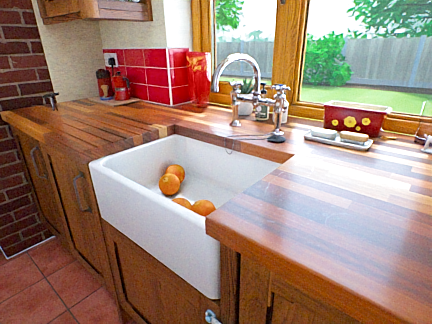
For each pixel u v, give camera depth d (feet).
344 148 2.878
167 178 3.414
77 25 5.458
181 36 4.807
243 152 3.183
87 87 5.915
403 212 1.790
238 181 3.465
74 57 5.564
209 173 3.786
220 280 2.038
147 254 2.774
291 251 1.473
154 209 2.313
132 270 3.276
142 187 2.464
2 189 5.188
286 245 1.517
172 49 4.700
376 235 1.582
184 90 5.151
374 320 1.201
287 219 1.740
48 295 4.710
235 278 1.906
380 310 1.167
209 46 4.881
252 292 1.838
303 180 2.227
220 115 4.296
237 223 1.710
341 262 1.394
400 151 2.775
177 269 2.395
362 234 1.593
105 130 3.647
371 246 1.498
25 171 5.354
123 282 3.610
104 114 4.499
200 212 2.757
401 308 1.149
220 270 1.996
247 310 1.940
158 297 3.009
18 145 5.049
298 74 3.975
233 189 3.555
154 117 4.251
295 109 4.109
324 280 1.312
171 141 3.831
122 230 2.951
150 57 4.970
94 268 4.302
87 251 4.321
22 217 5.573
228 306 2.074
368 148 2.867
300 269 1.390
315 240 1.551
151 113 4.504
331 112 3.392
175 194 3.554
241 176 3.406
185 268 2.292
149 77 5.174
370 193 2.019
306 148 2.897
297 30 3.731
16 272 5.205
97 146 3.073
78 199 3.327
